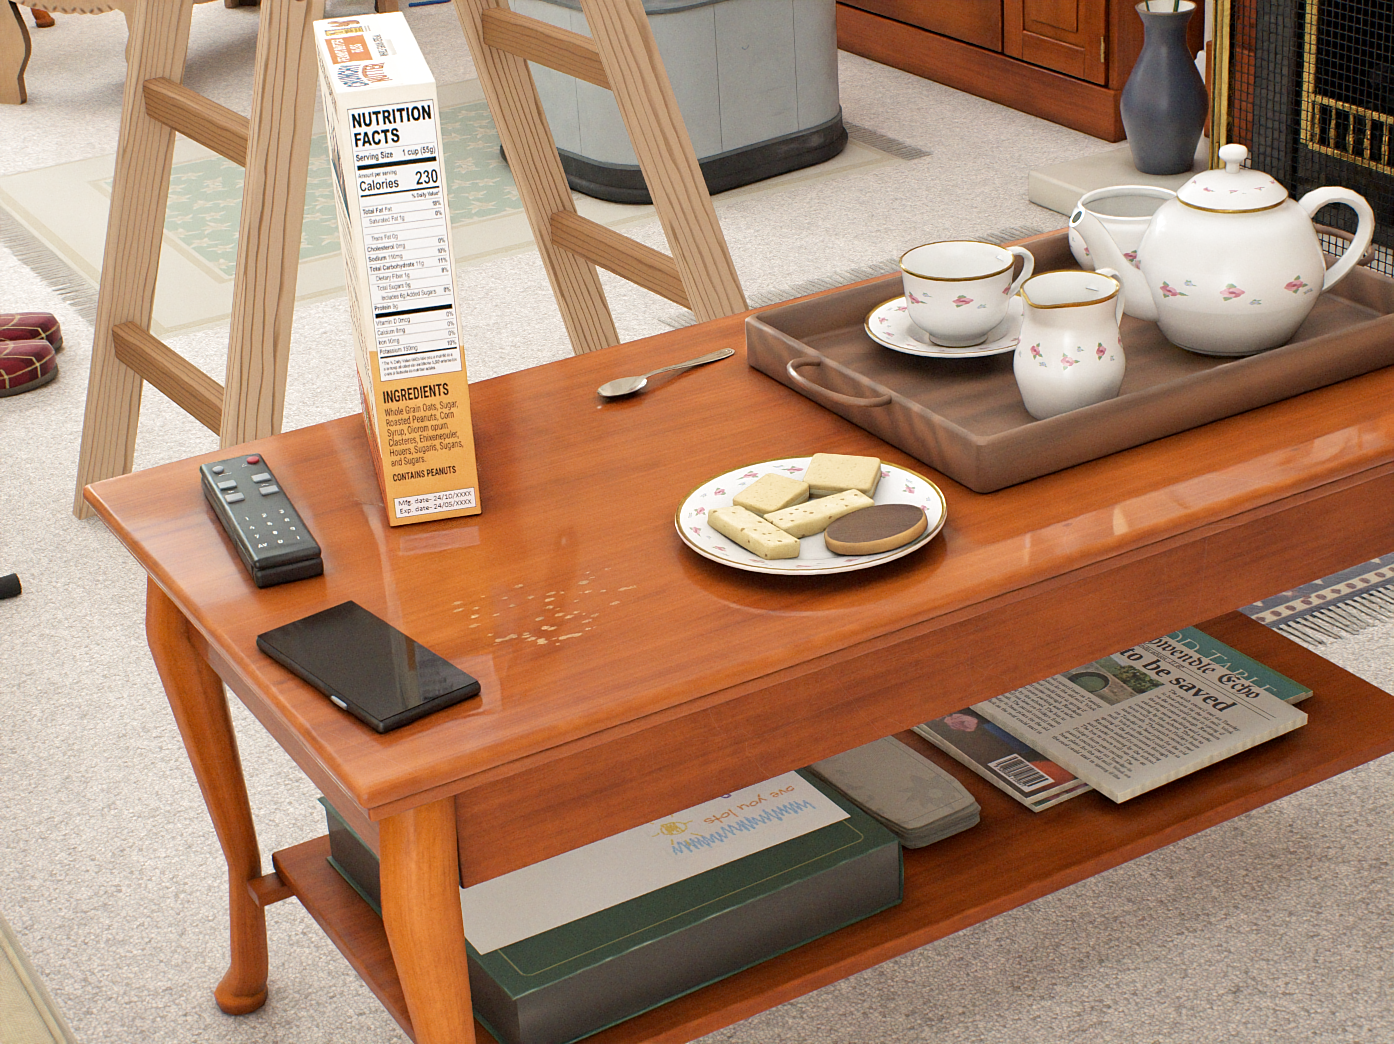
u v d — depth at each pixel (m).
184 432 3.020
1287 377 1.761
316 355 3.235
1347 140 3.202
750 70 3.711
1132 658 2.018
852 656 1.507
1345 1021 1.831
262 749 2.300
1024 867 1.785
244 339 2.427
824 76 3.813
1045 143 3.901
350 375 3.161
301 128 2.398
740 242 3.548
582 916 1.665
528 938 1.646
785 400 1.825
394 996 1.688
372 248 1.579
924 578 1.546
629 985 1.642
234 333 2.431
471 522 1.663
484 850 1.460
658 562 1.590
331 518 1.682
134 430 2.795
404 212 1.573
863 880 1.729
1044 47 3.965
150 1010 1.934
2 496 2.875
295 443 1.807
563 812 1.481
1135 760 1.873
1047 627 1.635
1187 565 1.684
